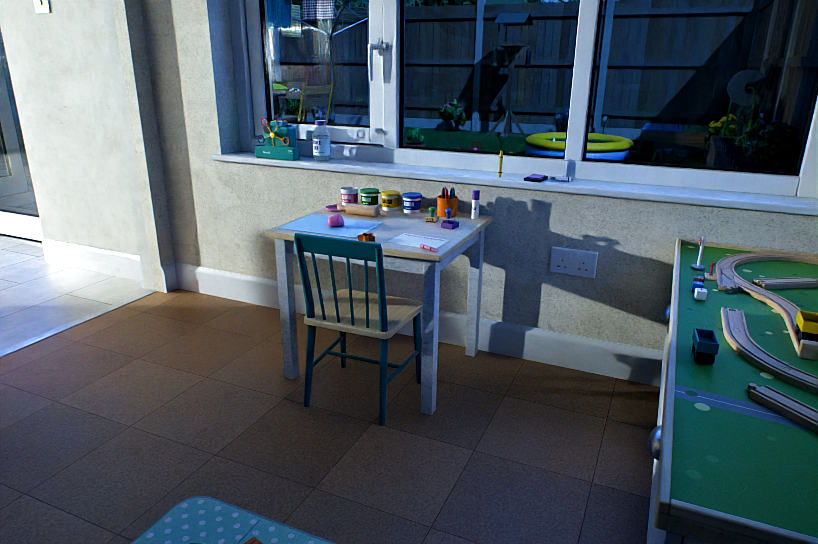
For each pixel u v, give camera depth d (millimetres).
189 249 2590
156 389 1847
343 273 2289
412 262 1605
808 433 830
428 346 1656
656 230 1768
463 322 2119
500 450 1572
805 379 951
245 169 2331
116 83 2367
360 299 1827
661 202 1739
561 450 1575
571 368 2000
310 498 1391
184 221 2551
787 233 1630
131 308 2450
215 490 1414
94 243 2838
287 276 1793
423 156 2133
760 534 644
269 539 1256
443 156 2102
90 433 1625
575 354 1979
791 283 1374
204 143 2377
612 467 1510
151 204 2491
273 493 1406
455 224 1789
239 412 1730
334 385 1881
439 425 1678
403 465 1509
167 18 2266
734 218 1673
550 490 1426
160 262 2577
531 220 1917
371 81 2150
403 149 2158
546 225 1902
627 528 1311
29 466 1491
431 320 1626
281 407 1757
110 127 2563
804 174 1673
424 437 1623
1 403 1763
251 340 2179
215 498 1388
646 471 1496
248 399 1797
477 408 1763
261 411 1736
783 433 830
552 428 1670
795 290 1365
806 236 1614
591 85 1854
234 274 2516
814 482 732
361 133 2230
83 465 1496
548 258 1932
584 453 1563
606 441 1614
